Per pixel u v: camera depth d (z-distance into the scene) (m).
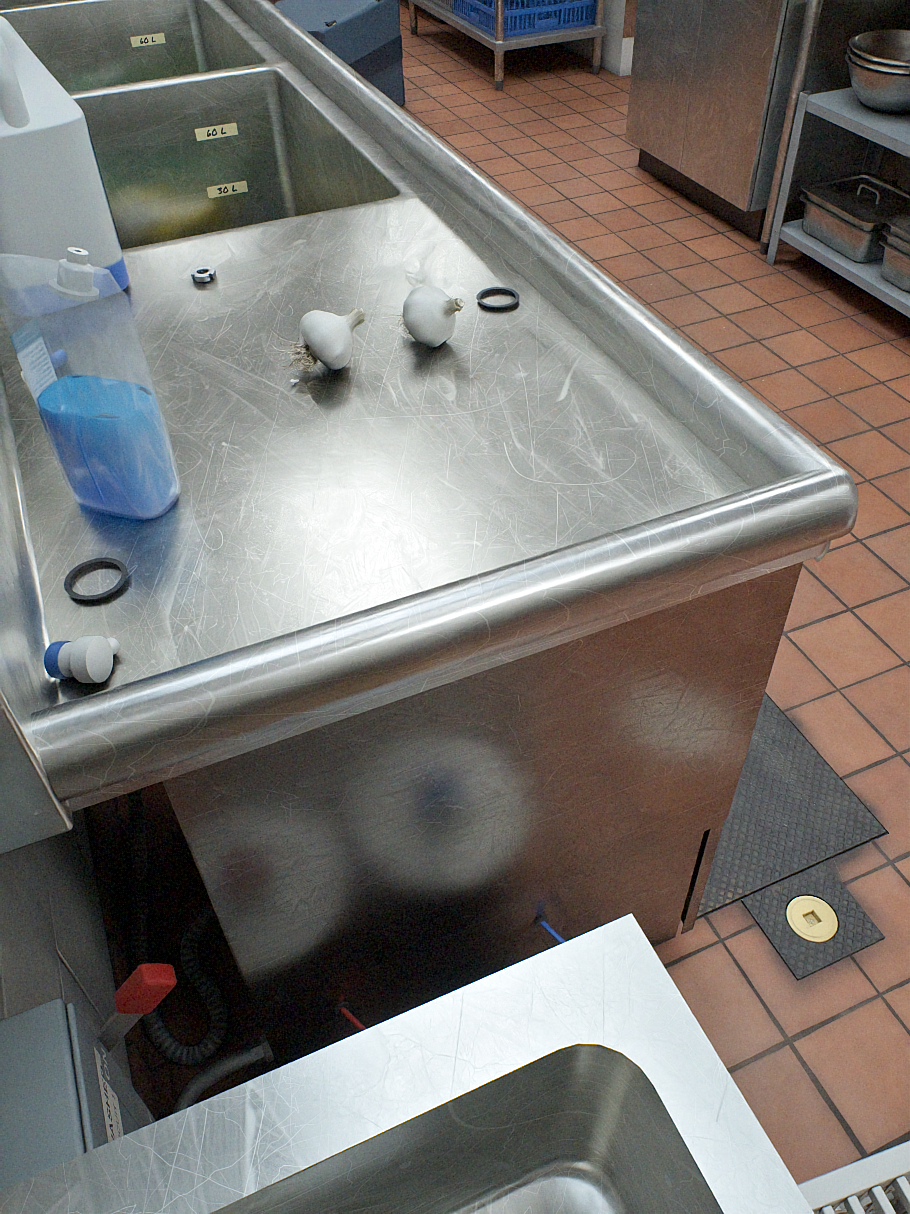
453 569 0.743
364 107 1.434
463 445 0.861
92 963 1.225
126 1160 0.397
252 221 1.866
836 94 2.754
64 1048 0.617
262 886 0.898
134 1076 1.237
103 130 1.665
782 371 2.612
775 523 0.718
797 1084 1.305
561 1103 0.465
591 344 0.984
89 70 2.185
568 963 0.453
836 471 0.738
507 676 0.844
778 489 0.724
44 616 0.716
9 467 0.846
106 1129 0.623
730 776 1.145
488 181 1.174
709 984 1.407
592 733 0.960
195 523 0.791
